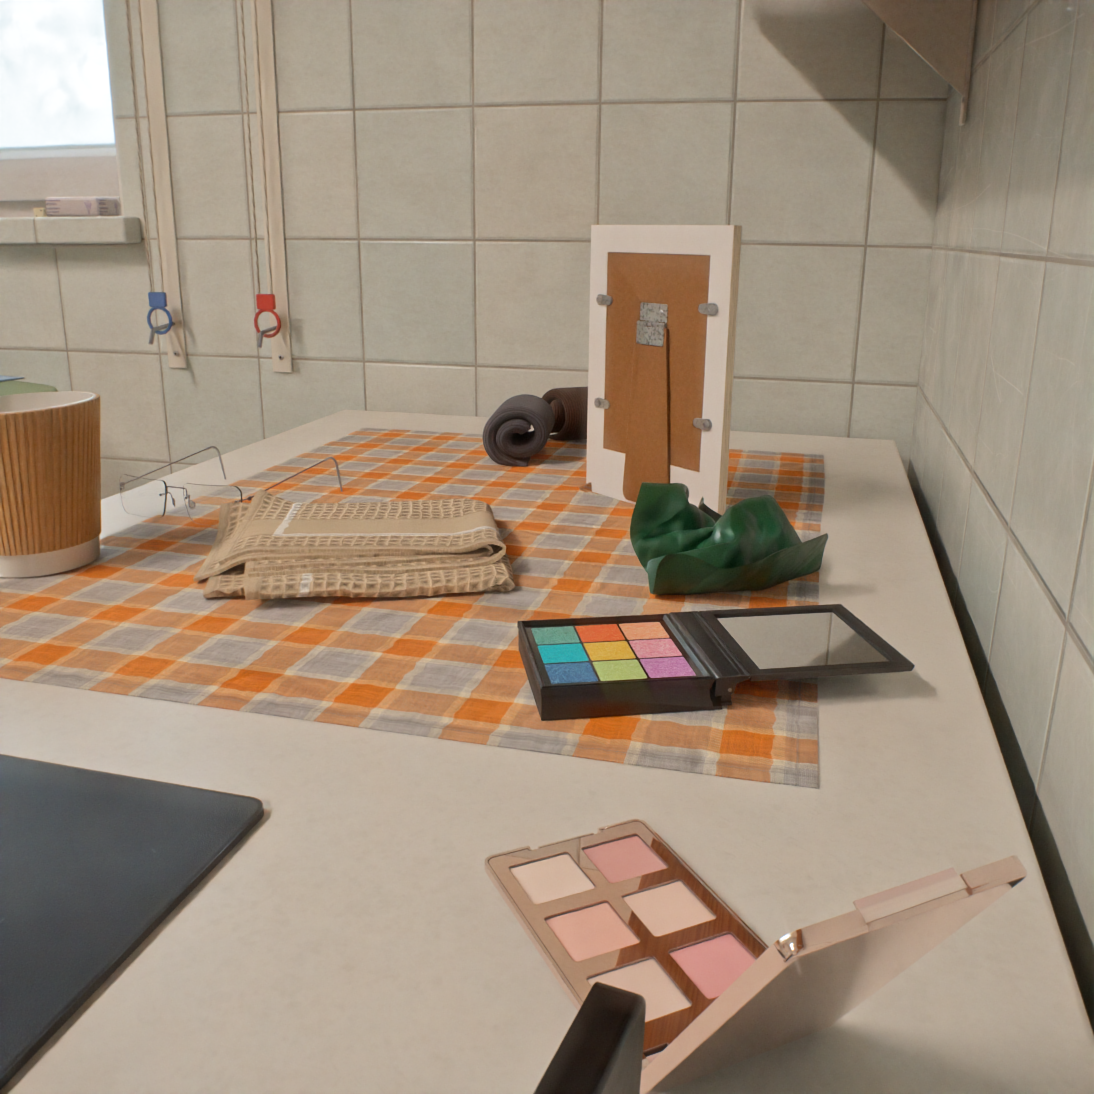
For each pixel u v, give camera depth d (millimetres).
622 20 1116
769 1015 231
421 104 1198
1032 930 332
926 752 449
